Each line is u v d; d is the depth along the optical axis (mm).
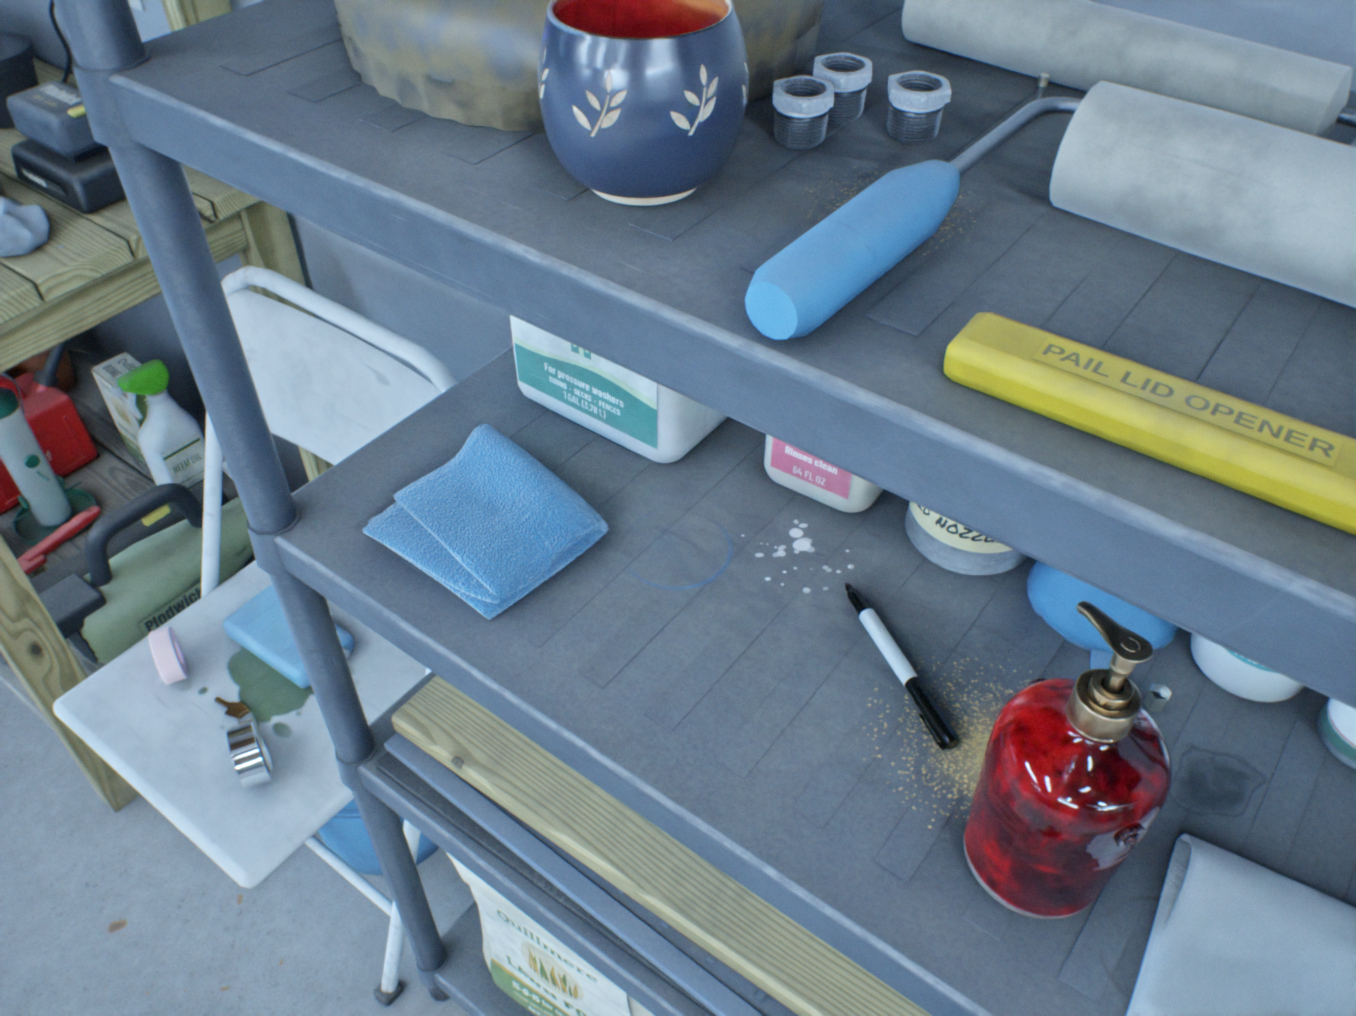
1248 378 399
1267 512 348
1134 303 435
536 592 819
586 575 831
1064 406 372
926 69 607
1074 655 776
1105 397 364
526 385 974
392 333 1150
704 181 484
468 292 506
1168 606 360
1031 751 562
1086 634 775
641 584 825
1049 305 435
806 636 789
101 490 2020
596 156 458
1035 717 573
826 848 667
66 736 1575
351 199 522
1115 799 544
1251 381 398
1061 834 557
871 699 748
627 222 482
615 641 784
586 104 442
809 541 857
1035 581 812
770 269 400
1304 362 408
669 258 460
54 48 1676
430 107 554
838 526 870
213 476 1410
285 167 542
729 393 434
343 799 1251
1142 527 349
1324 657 334
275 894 1625
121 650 1663
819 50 626
